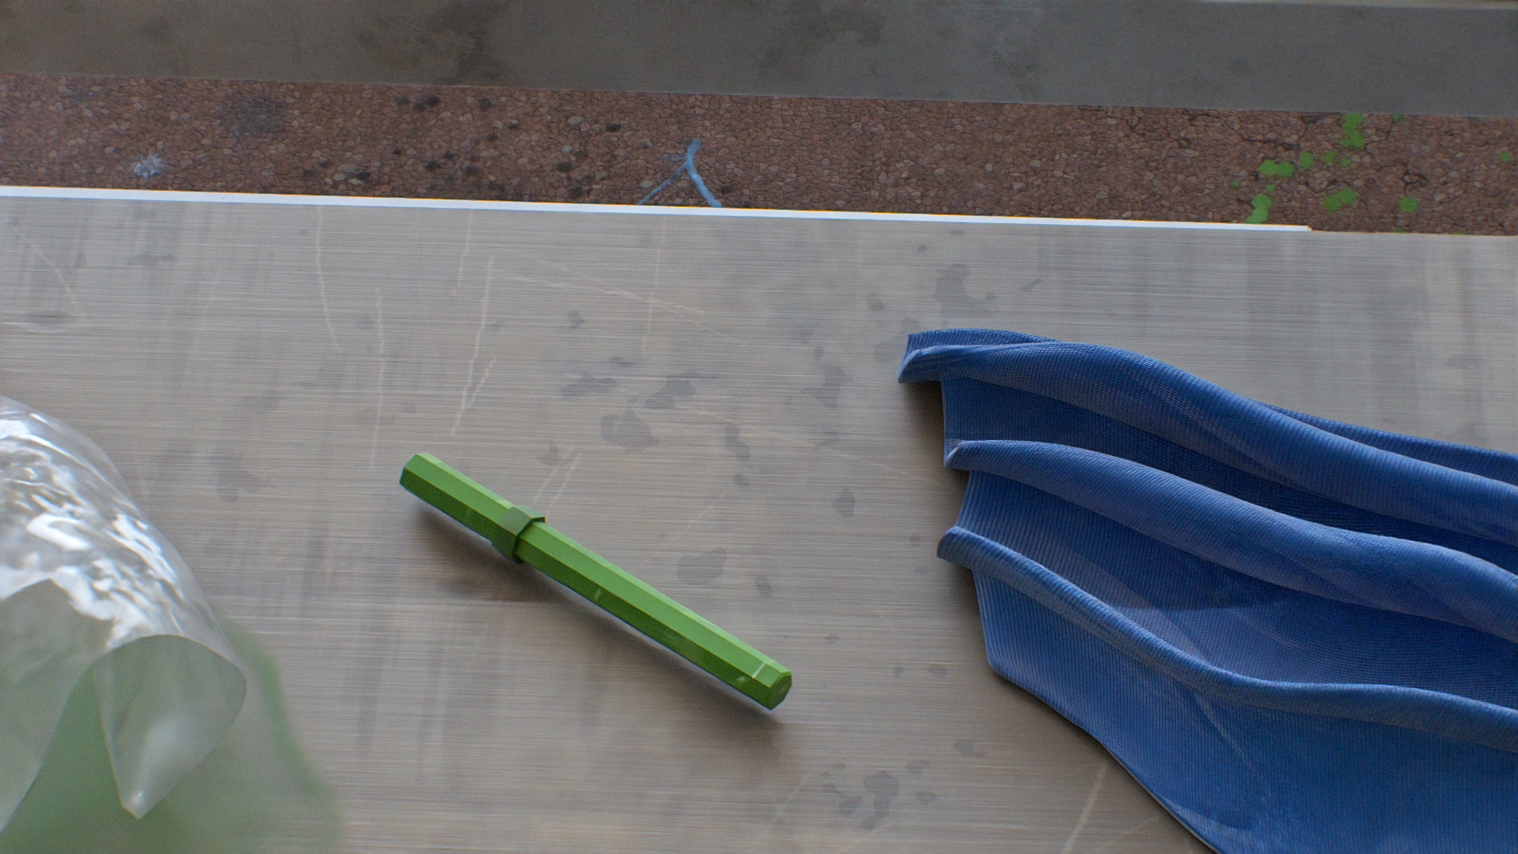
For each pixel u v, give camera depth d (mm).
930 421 706
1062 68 1002
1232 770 650
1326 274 727
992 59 1001
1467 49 991
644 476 698
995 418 702
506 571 685
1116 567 681
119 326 722
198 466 701
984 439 700
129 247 734
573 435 705
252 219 738
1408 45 991
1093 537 684
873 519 692
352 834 651
